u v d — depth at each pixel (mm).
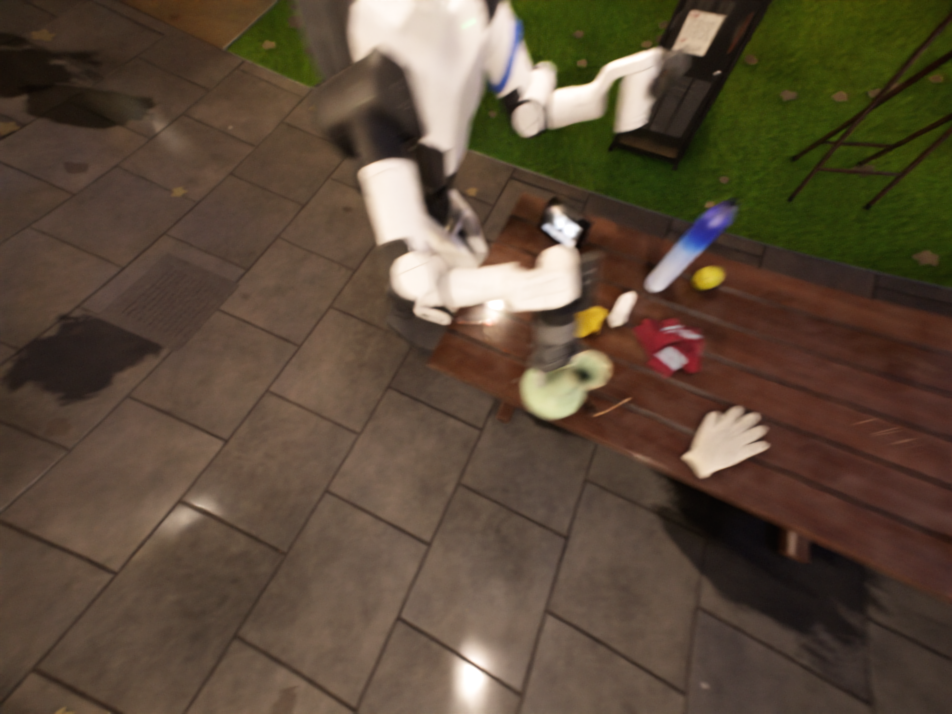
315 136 2286
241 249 1940
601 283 988
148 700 1247
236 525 1427
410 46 513
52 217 1976
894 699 1281
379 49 452
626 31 2722
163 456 1526
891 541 757
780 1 2799
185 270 1876
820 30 2659
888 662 1314
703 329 935
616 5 2841
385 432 1569
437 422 1589
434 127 596
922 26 2616
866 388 878
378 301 1831
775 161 2227
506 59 733
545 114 815
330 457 1527
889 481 800
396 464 1517
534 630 1305
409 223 531
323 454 1531
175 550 1398
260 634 1299
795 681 1281
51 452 1534
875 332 935
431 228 915
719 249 1981
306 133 2287
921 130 1929
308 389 1643
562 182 2167
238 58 2515
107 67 2412
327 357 1706
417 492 1475
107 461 1519
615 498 1477
